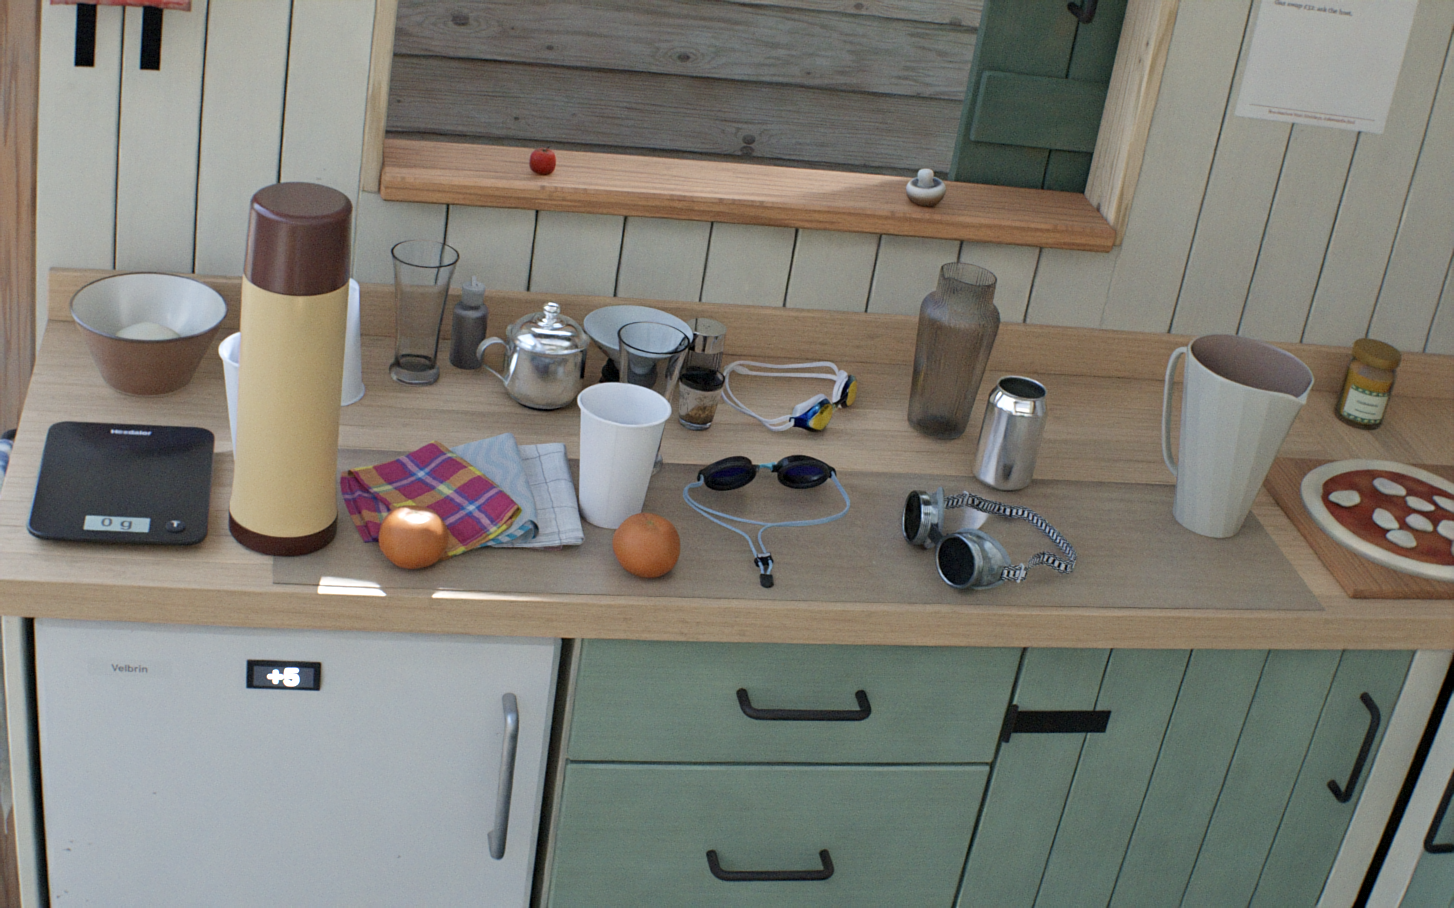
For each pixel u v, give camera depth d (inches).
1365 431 96.83
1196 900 87.66
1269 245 96.26
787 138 122.31
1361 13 90.99
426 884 78.87
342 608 71.00
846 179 93.24
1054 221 92.74
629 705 76.37
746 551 77.61
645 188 88.24
